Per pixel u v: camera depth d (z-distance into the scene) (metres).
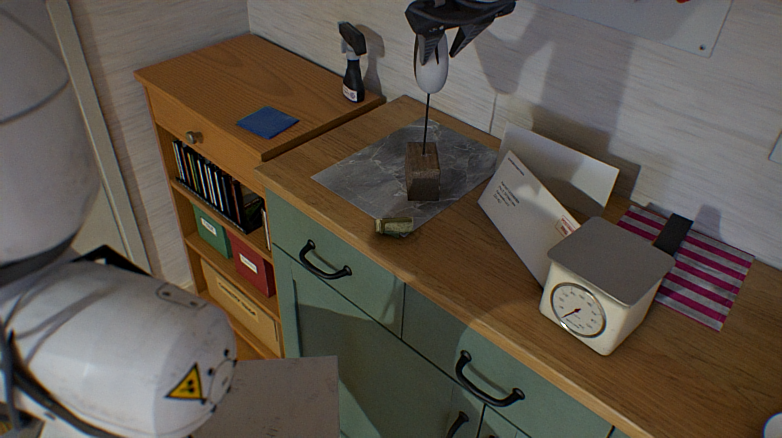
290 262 1.187
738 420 0.722
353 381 1.256
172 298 0.397
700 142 0.931
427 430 1.126
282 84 1.389
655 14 0.882
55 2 1.240
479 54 1.148
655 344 0.807
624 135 1.015
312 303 1.221
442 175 1.092
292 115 1.282
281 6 1.506
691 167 0.959
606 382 0.757
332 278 1.024
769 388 0.759
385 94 1.386
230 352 0.410
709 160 0.934
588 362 0.780
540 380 0.812
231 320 1.817
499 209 0.985
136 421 0.368
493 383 0.892
